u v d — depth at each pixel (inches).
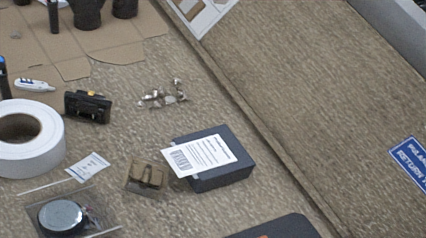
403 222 44.48
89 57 55.97
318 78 48.73
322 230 48.35
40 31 56.99
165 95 54.40
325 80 48.31
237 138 52.57
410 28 50.23
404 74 43.90
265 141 52.71
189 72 56.25
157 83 55.09
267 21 51.84
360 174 46.63
